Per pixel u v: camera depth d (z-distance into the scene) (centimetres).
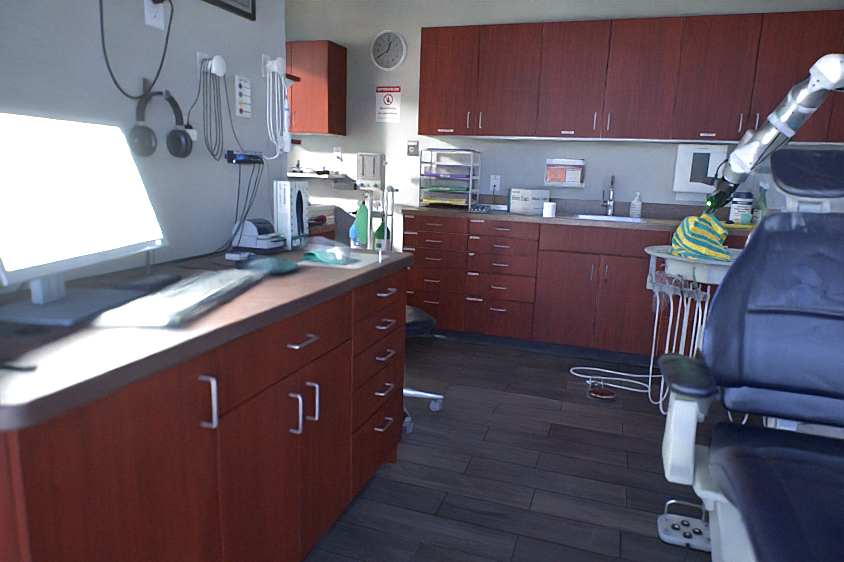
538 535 189.1
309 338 149.1
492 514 199.7
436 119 391.3
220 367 115.5
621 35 345.8
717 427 145.6
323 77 415.5
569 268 356.9
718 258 235.8
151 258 171.6
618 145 387.8
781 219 150.9
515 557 177.9
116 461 92.6
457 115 386.2
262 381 130.3
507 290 372.1
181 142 169.0
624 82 349.9
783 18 318.4
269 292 141.8
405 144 435.8
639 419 282.0
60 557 84.4
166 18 168.0
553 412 286.4
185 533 110.3
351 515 196.1
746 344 148.6
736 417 288.6
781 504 87.3
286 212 209.3
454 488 215.0
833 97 317.6
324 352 158.0
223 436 118.6
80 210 115.9
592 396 304.7
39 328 105.8
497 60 371.5
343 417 174.0
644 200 388.7
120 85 155.1
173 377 103.0
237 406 122.6
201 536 115.0
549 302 364.7
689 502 211.5
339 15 434.4
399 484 216.3
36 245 102.2
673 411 147.5
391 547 180.4
